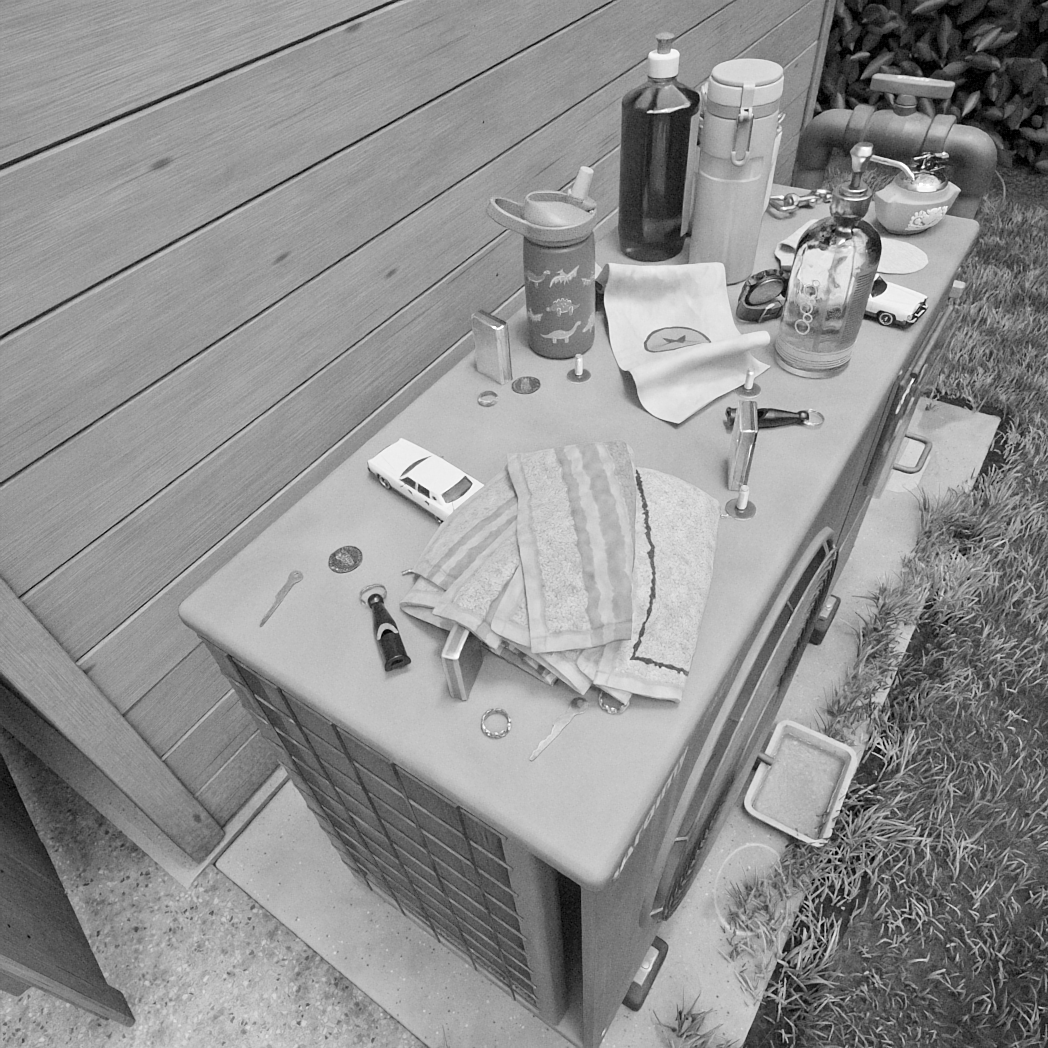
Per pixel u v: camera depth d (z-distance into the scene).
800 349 0.761
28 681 0.830
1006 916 1.092
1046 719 1.286
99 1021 1.086
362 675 0.582
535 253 0.755
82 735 0.919
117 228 0.736
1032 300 2.102
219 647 0.631
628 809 0.497
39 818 1.300
